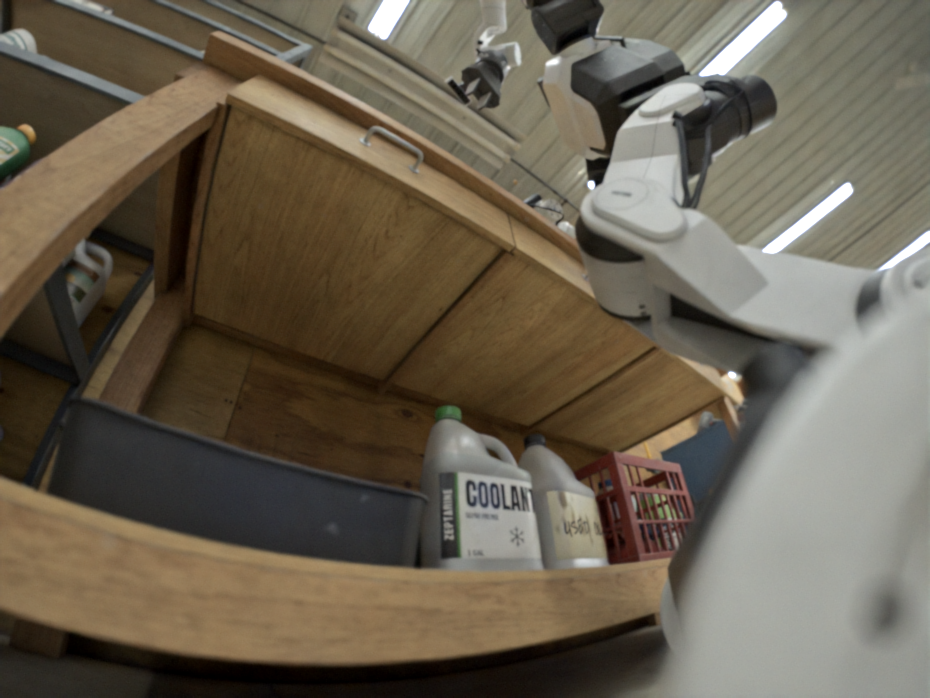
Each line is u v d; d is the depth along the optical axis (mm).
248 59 482
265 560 242
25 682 180
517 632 329
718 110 507
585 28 673
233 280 711
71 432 225
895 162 2793
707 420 1909
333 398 1005
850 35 1898
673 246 348
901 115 2337
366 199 606
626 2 2039
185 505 267
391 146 629
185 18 849
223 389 815
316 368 1022
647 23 2151
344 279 741
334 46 1516
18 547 132
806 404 62
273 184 560
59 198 224
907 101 2215
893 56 1917
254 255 669
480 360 988
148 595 176
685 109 508
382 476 965
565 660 787
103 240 747
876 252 3907
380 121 608
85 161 256
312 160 538
